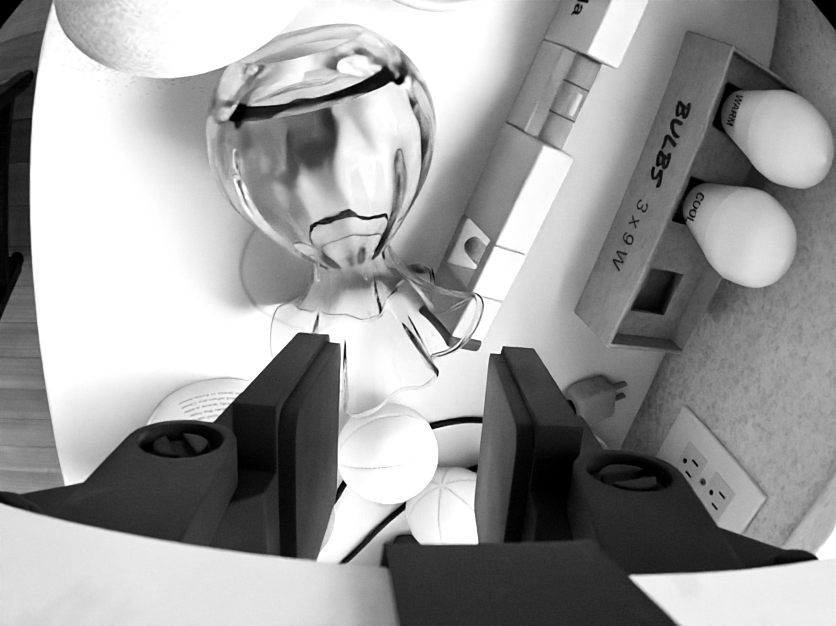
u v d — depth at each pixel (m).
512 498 0.071
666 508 0.054
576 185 0.378
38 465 1.246
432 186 0.350
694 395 0.486
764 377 0.417
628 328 0.419
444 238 0.371
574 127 0.355
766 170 0.310
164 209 0.309
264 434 0.069
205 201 0.314
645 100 0.358
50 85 0.251
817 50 0.334
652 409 0.534
